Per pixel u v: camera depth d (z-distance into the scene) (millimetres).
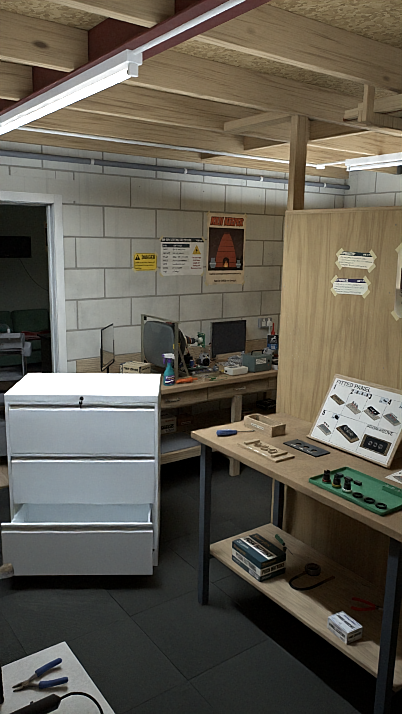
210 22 1604
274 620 2780
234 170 4829
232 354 4983
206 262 4826
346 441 2517
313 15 1940
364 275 2557
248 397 5383
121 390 3111
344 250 2633
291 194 2883
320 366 2830
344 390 2637
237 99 2555
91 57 2121
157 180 4424
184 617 2790
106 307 4363
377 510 1933
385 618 1940
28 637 2631
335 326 2725
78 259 4163
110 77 1983
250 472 4550
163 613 2817
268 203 5105
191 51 2335
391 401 2439
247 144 4028
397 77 2273
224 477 4445
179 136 3750
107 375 3445
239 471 4566
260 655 2544
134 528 2939
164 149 4361
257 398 5455
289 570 2691
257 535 2806
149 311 4591
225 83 2504
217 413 5067
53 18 2010
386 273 2462
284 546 2902
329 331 2758
